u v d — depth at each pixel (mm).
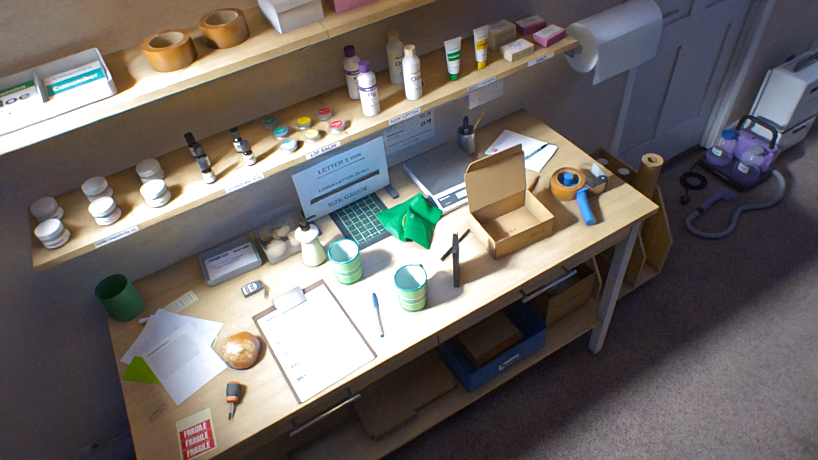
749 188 2886
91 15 1201
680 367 2252
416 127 1891
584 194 1703
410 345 1435
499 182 1633
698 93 2864
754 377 2193
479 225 1607
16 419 1776
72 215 1339
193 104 1440
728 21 2577
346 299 1557
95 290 1523
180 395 1395
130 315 1566
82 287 1604
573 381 2253
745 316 2386
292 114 1554
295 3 1221
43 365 1702
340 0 1277
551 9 1882
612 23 1813
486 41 1579
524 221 1699
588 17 1853
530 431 2127
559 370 2292
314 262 1633
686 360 2270
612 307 2101
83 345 1733
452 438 2137
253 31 1273
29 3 1132
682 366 2254
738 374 2208
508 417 2174
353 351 1434
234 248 1730
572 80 2167
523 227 1682
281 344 1470
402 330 1469
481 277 1567
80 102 1097
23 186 1347
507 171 1626
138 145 1432
